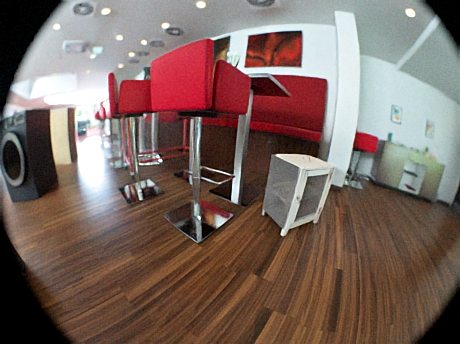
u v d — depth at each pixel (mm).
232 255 763
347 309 370
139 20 1336
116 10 786
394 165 1825
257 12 1559
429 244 515
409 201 1468
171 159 2349
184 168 2016
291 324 364
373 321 239
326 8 1053
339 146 1661
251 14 1634
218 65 562
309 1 1027
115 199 1023
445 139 1072
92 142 3282
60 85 2730
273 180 1036
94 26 836
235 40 2356
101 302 248
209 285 552
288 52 1932
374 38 1180
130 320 251
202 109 593
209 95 554
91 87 4402
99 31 1064
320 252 791
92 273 353
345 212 1262
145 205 1065
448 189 1103
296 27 1730
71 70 1823
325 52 1672
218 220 1044
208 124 2292
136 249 638
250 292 538
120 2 658
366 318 275
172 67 554
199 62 492
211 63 495
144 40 2141
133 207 997
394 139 2011
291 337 301
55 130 1084
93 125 9049
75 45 929
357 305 370
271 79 856
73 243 428
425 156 1348
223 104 658
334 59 1640
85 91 4652
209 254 746
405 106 1665
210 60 485
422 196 1501
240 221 1083
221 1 1284
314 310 415
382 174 1999
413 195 1651
